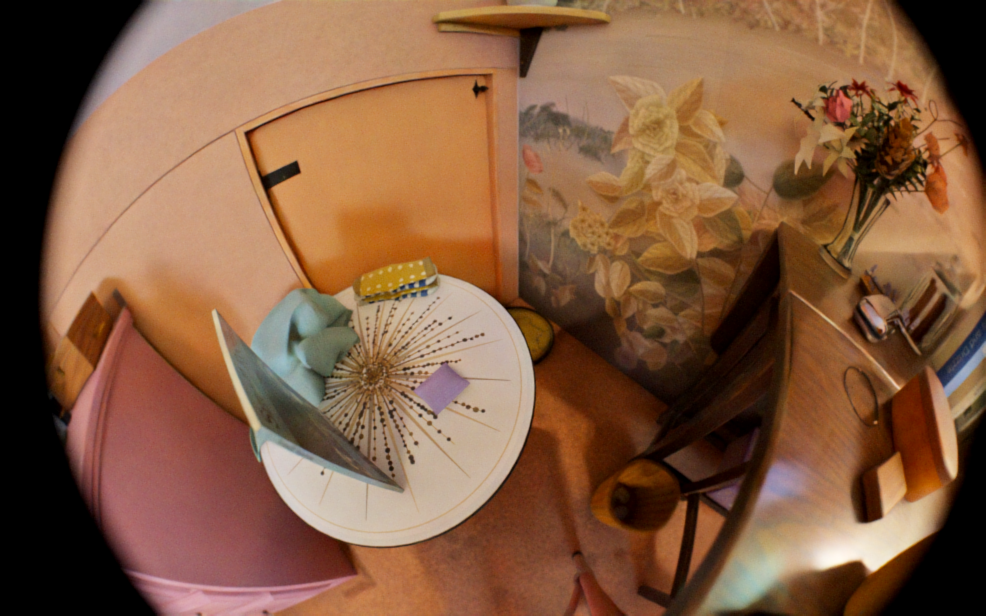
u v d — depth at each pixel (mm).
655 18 294
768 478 82
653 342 776
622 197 619
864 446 65
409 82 462
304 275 506
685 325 656
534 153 745
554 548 541
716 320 572
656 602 313
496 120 661
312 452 150
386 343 482
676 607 53
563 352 1036
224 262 333
